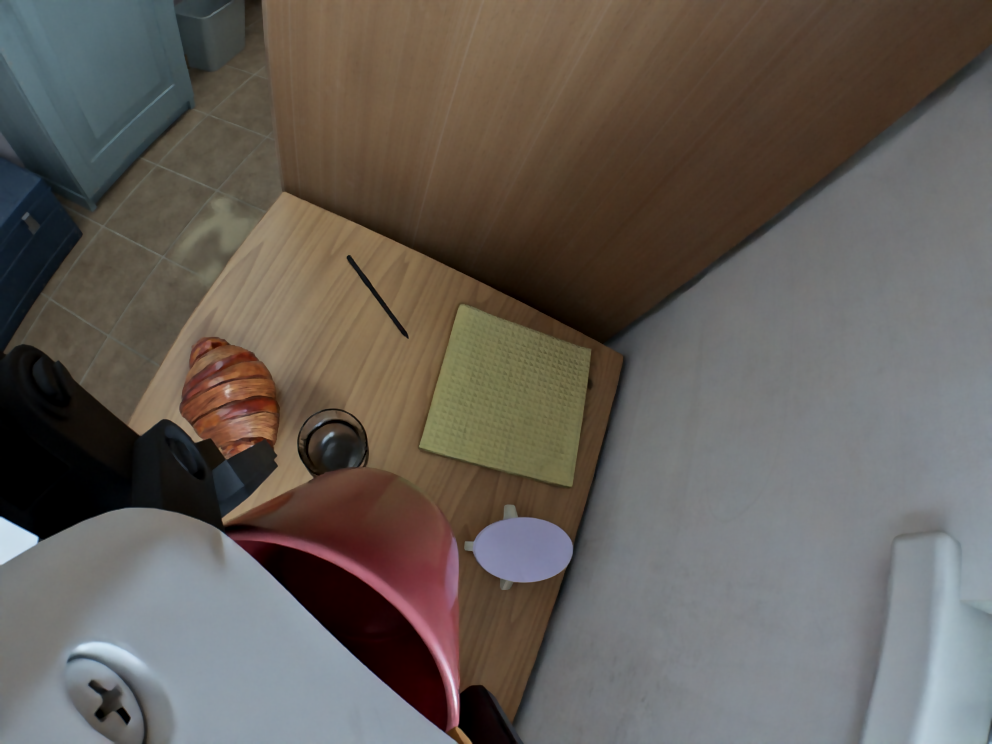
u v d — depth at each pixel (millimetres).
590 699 320
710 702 216
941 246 185
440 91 369
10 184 807
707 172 351
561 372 517
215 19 1300
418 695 115
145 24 931
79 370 1040
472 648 397
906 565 134
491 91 355
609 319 607
